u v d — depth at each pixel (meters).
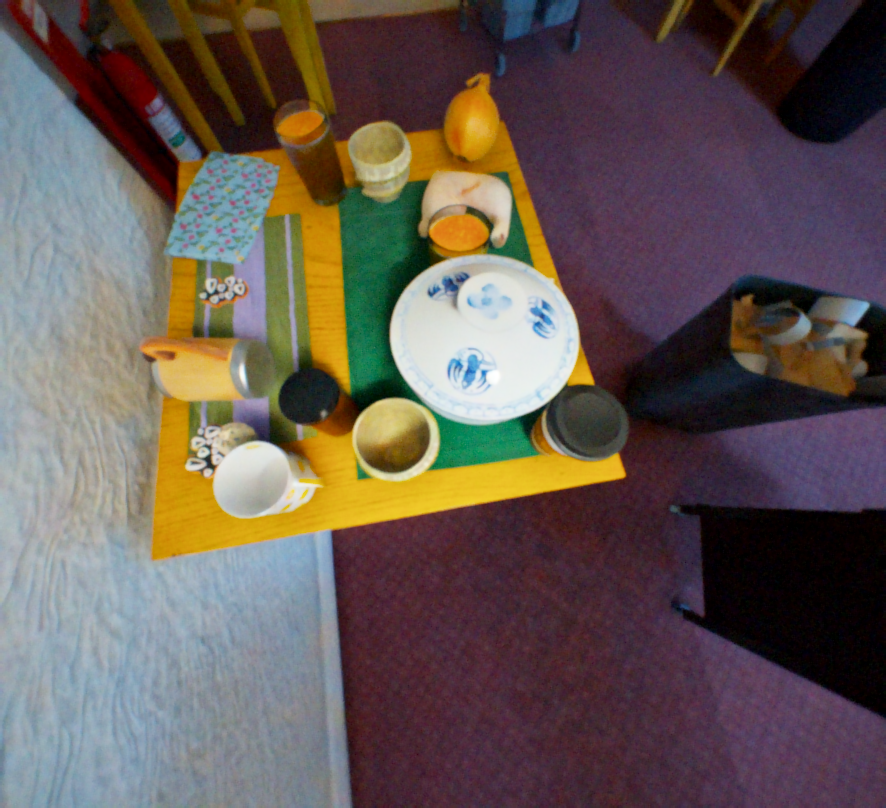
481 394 0.314
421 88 1.733
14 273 0.327
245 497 0.370
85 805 0.311
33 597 0.298
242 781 0.516
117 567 0.379
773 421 0.896
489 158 0.573
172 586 0.450
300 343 0.467
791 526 0.709
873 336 0.779
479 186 0.486
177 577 0.460
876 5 1.264
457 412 0.320
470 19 1.909
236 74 1.775
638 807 0.877
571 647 0.985
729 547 0.845
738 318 0.803
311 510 0.401
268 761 0.587
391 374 0.451
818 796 0.881
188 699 0.443
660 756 0.908
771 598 0.723
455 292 0.323
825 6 1.931
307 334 0.471
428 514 1.099
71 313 0.376
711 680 0.959
